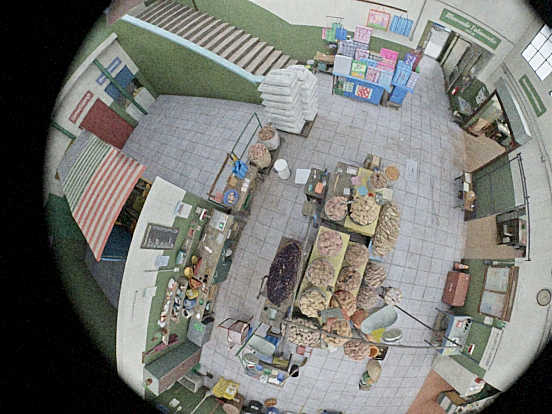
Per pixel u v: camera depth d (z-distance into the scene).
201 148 4.932
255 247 3.988
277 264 2.449
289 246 2.646
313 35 4.921
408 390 2.515
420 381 2.599
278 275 2.361
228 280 3.675
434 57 7.192
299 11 4.117
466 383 1.513
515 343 1.181
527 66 2.026
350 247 3.417
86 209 1.671
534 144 2.113
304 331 2.230
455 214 4.279
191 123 5.315
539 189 1.904
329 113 5.365
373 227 3.405
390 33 4.064
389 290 3.253
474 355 1.842
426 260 3.874
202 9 4.052
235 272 3.755
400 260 3.899
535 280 1.453
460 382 1.655
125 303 1.326
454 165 4.826
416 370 2.766
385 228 3.453
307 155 4.835
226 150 4.894
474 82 4.170
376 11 3.458
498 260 2.553
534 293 1.357
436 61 7.039
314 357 3.056
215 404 1.951
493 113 4.722
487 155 5.033
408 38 3.984
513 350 1.127
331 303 3.018
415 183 4.592
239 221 3.842
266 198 4.411
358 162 4.781
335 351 3.119
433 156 4.911
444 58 6.391
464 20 2.626
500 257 3.745
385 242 3.337
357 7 3.597
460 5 2.319
